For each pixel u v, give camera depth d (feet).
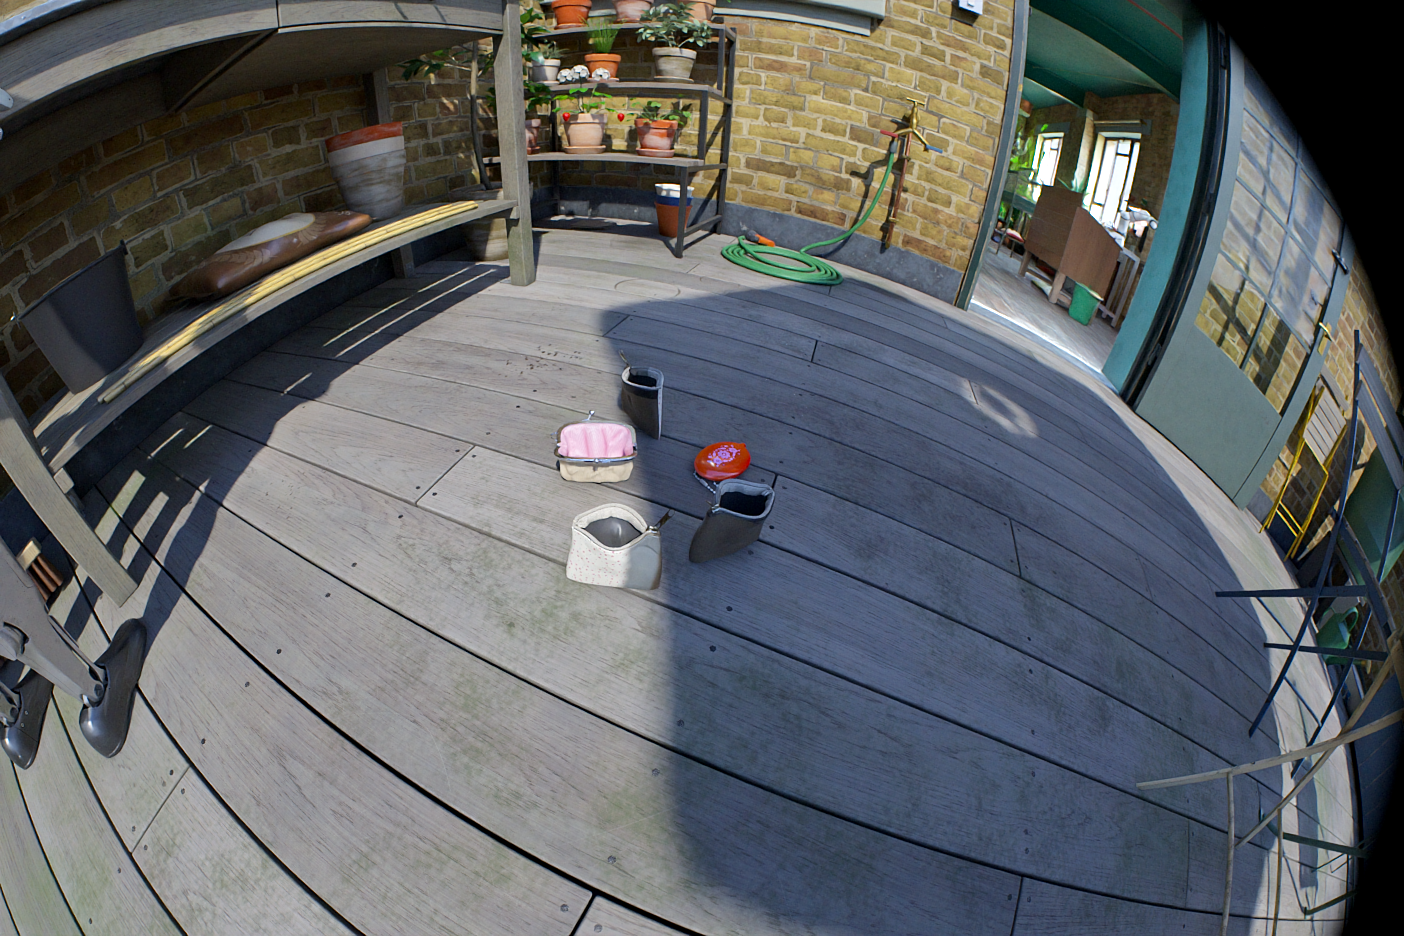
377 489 2.172
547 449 2.290
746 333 3.204
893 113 3.175
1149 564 1.779
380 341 3.266
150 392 2.658
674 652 1.596
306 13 1.026
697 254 4.671
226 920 0.978
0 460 0.935
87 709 1.185
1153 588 1.654
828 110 3.569
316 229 2.519
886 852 1.123
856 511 2.013
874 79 2.948
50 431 1.412
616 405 2.531
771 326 3.341
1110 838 0.928
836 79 3.194
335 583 1.801
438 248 4.802
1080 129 7.539
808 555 1.852
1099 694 1.319
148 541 2.008
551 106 4.850
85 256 1.641
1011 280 7.458
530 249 3.679
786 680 1.513
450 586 1.784
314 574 1.833
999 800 1.152
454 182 4.462
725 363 2.871
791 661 1.557
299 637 1.642
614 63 3.535
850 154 3.880
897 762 1.298
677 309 3.470
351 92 2.709
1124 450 2.689
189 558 1.914
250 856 1.125
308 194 3.075
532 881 1.150
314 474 2.252
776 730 1.406
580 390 2.637
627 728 1.463
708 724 1.432
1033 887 0.927
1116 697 1.296
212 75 1.215
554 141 5.293
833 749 1.350
